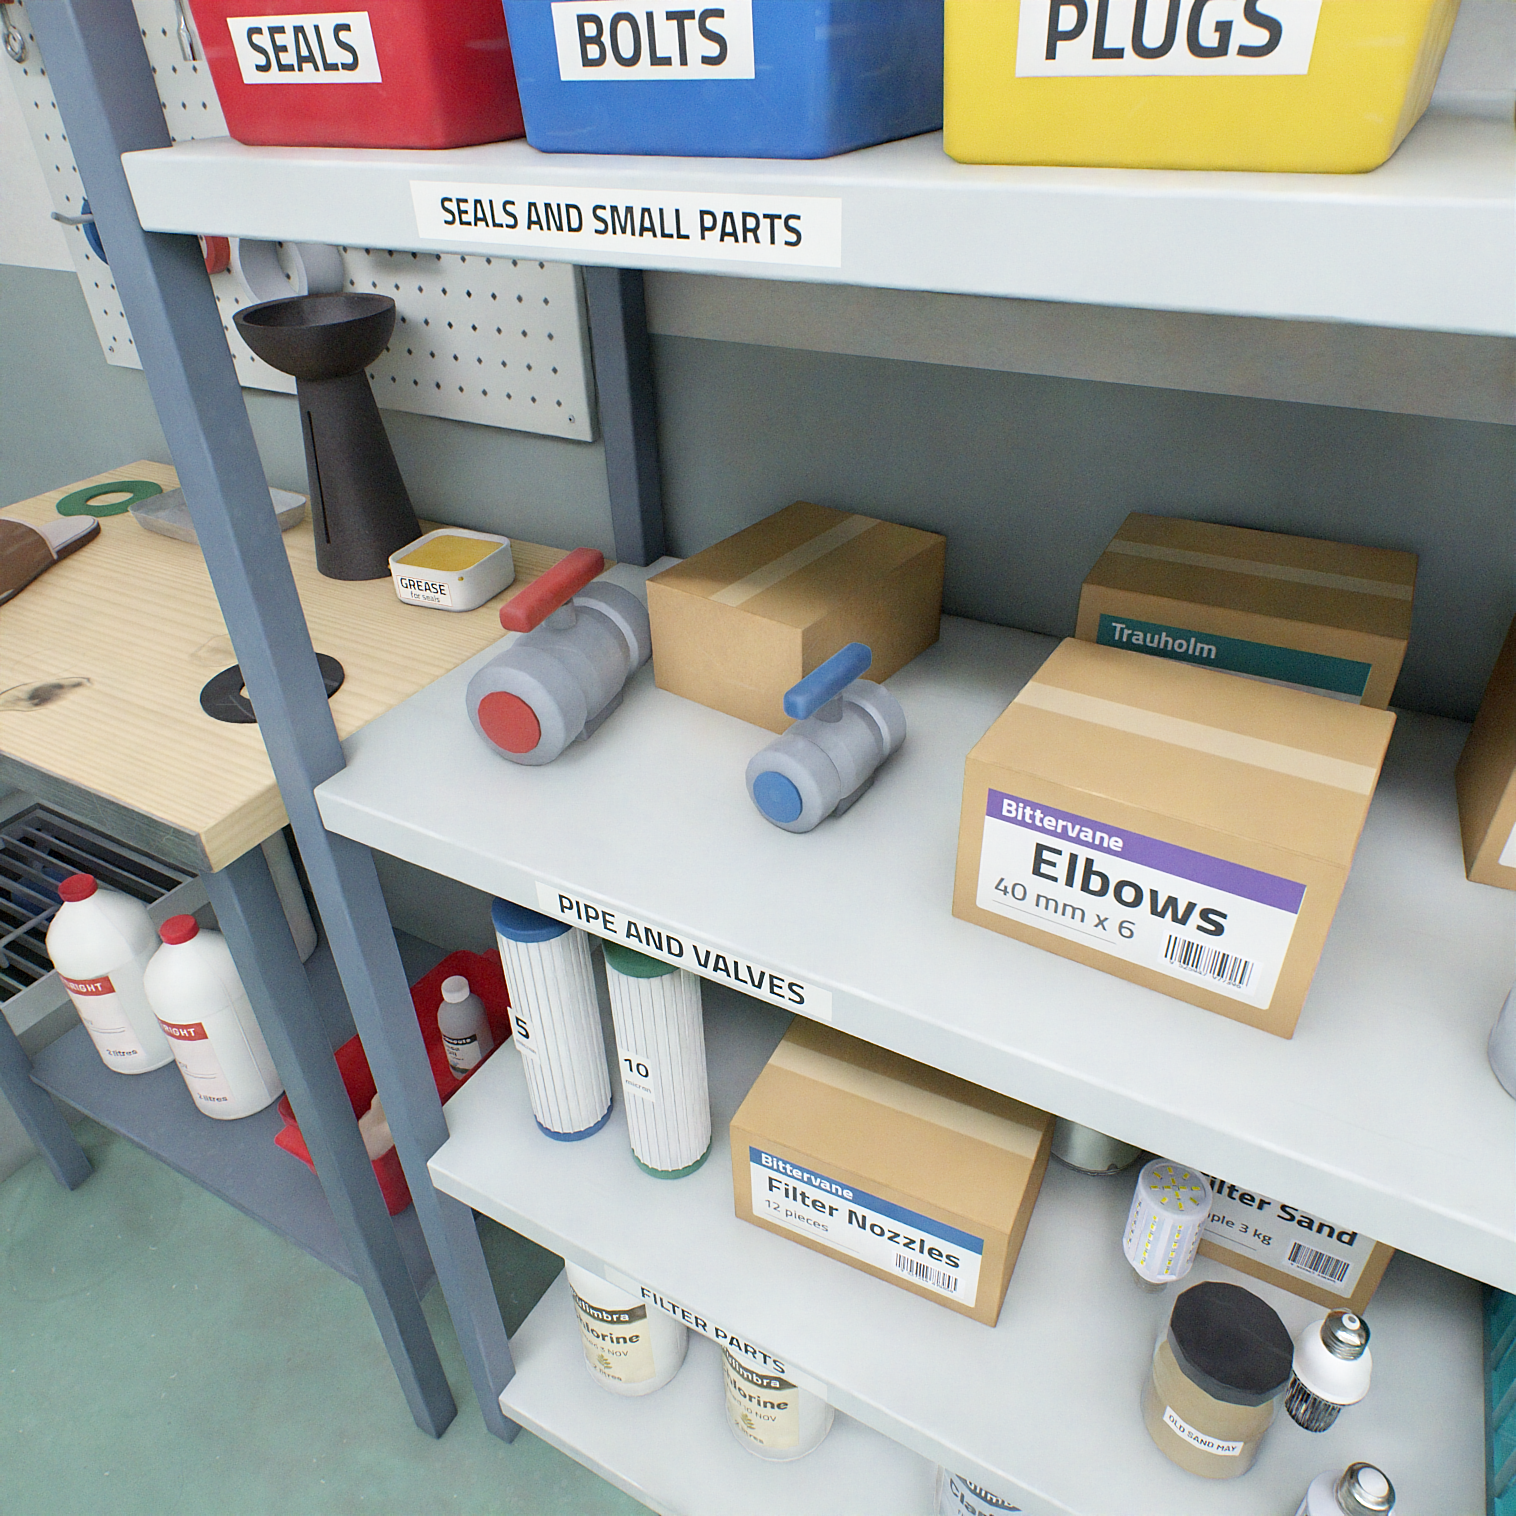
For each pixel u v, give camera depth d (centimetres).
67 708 89.8
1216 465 79.2
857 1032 60.0
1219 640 66.4
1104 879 56.0
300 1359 134.3
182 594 107.4
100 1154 159.8
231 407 63.2
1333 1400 73.2
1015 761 56.3
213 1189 129.2
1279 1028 54.6
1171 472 81.0
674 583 79.9
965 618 93.7
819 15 39.5
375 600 105.0
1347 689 64.2
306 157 49.9
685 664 82.1
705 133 43.7
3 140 126.0
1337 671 64.0
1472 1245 47.1
